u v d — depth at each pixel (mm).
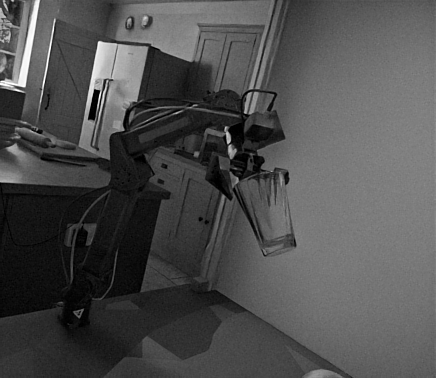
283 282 1139
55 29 4874
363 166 1002
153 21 4910
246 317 1168
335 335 1031
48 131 5157
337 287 1033
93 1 5431
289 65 1158
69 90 5187
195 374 856
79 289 882
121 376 793
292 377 932
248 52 3411
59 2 5144
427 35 918
